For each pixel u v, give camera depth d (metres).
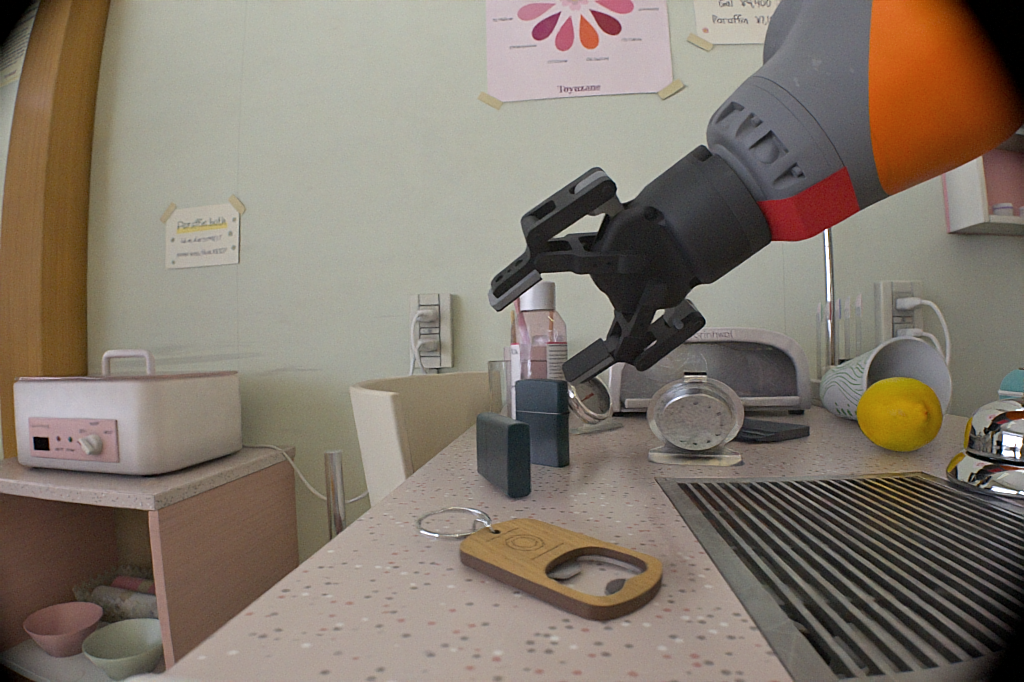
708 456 0.336
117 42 0.918
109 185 0.920
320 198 0.861
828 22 0.246
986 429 0.221
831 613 0.129
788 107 0.252
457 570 0.170
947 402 0.377
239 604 0.697
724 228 0.282
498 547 0.171
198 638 0.605
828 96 0.241
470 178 0.827
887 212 0.741
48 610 0.718
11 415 0.835
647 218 0.303
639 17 0.784
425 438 0.668
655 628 0.129
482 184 0.824
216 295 0.889
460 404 0.731
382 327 0.850
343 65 0.853
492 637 0.128
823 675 0.103
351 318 0.856
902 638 0.114
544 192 0.811
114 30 0.919
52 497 0.570
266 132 0.873
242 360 0.884
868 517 0.203
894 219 0.740
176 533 0.584
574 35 0.798
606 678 0.109
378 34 0.844
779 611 0.133
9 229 0.831
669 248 0.314
